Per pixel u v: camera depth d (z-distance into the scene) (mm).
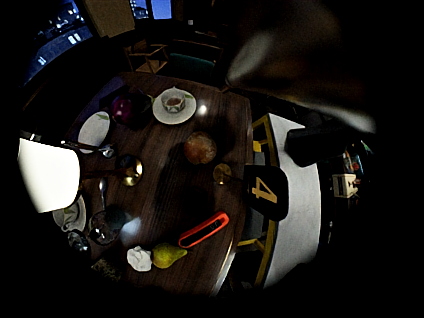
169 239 119
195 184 199
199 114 303
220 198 184
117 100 156
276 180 64
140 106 201
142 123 264
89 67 397
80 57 297
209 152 192
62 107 282
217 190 195
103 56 469
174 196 178
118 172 139
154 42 993
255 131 1152
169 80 380
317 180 216
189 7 1085
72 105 356
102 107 274
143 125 261
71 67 266
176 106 242
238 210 168
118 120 164
